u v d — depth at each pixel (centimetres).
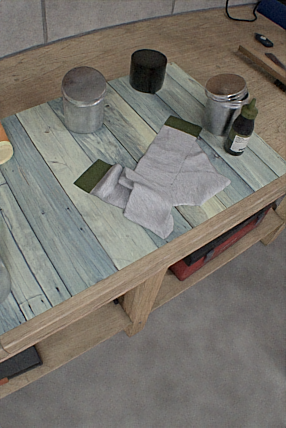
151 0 98.8
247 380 131.4
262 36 104.4
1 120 72.9
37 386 123.1
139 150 71.3
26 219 59.9
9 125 72.2
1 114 74.1
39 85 80.7
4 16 77.0
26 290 53.0
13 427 112.8
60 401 121.0
